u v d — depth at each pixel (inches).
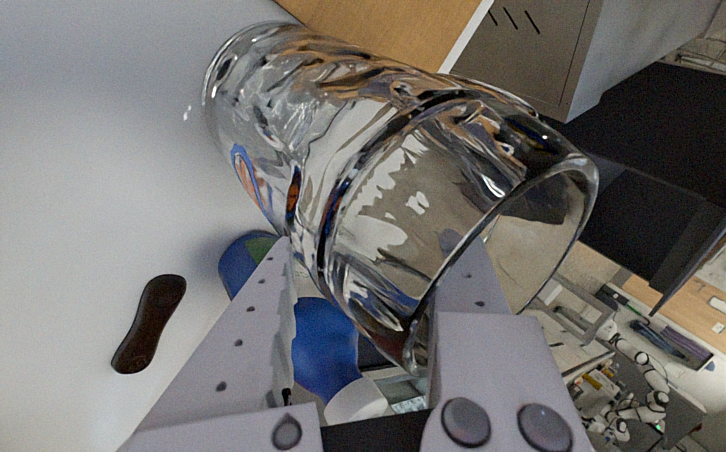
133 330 8.89
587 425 116.35
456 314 2.44
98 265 7.67
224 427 2.01
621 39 27.19
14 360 7.77
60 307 7.70
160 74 6.42
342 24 7.64
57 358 8.32
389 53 8.70
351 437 2.07
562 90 28.42
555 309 212.52
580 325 199.85
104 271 7.81
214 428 2.01
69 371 8.68
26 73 5.46
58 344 8.14
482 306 2.98
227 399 2.41
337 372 7.27
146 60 6.20
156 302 8.62
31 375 8.19
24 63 5.39
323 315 7.74
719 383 218.95
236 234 9.28
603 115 52.05
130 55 6.04
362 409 6.61
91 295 7.94
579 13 24.81
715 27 36.46
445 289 3.20
